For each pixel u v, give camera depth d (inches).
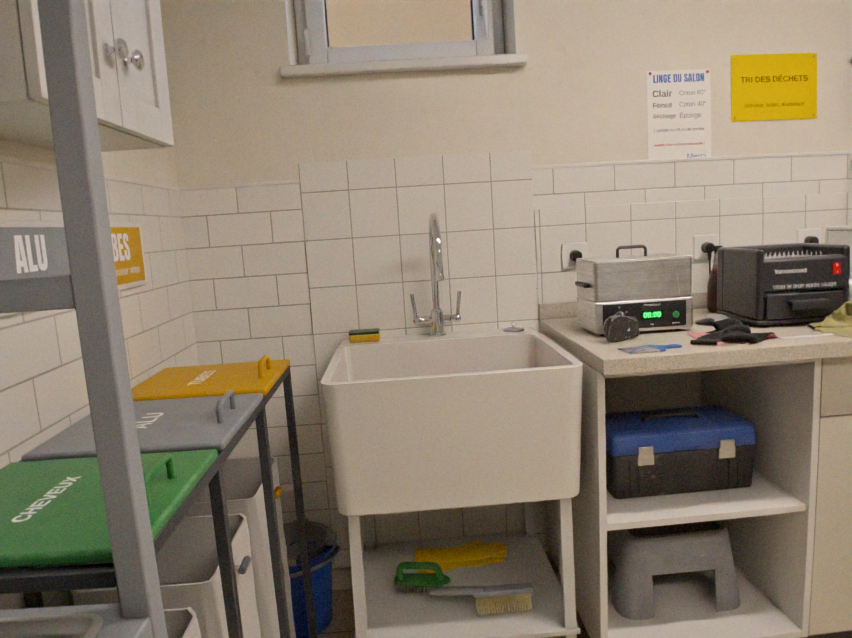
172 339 70.29
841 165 79.26
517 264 78.87
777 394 64.55
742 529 73.15
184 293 75.28
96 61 37.75
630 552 66.79
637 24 75.66
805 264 63.59
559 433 57.52
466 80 75.62
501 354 74.78
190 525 51.79
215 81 74.18
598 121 77.09
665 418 68.17
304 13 80.05
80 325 21.96
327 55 80.22
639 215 78.76
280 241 77.12
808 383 59.28
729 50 76.63
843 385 58.61
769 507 60.69
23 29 30.64
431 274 76.08
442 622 64.03
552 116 76.73
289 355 79.18
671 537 66.58
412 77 75.26
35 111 33.86
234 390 52.59
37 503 31.17
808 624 62.12
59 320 46.89
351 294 78.36
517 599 66.79
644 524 60.07
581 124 77.04
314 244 77.26
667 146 77.88
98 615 22.48
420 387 56.05
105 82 38.50
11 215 41.60
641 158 77.99
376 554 78.56
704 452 64.36
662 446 64.03
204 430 41.95
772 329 63.66
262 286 77.79
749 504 61.65
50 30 20.52
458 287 78.91
